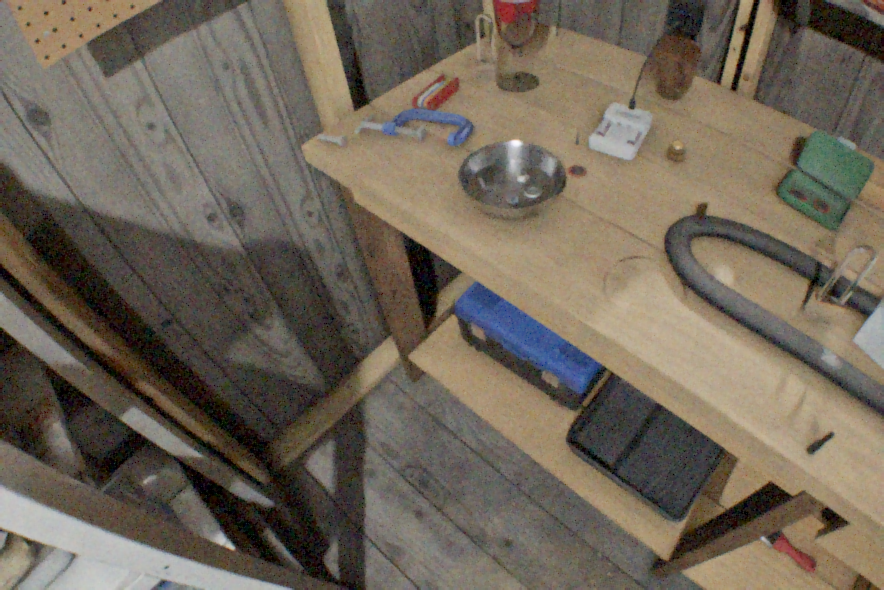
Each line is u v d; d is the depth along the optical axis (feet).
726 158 2.447
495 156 2.482
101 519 1.286
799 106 2.784
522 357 4.084
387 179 2.572
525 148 2.439
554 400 4.297
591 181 2.417
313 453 4.801
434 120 2.803
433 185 2.506
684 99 2.797
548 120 2.752
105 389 2.472
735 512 2.574
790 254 1.950
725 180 2.347
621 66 3.070
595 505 3.739
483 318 4.177
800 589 3.069
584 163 2.502
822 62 2.471
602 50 3.219
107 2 1.631
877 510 1.348
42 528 1.062
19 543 1.245
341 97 2.950
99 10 1.625
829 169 2.158
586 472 3.892
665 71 2.632
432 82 2.949
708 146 2.515
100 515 1.300
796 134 2.541
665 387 1.825
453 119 2.755
